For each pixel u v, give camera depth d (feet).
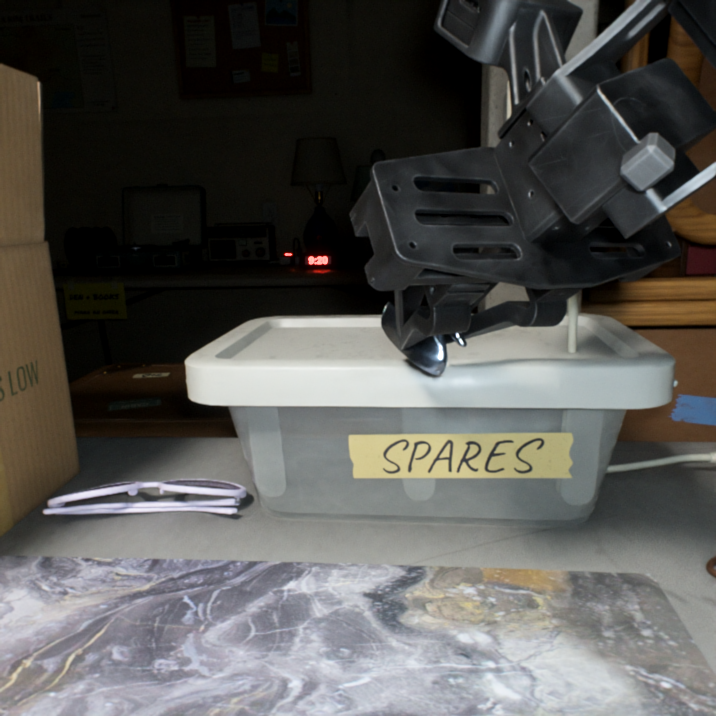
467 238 0.791
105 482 1.777
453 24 0.895
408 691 0.974
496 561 1.323
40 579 1.308
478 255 0.855
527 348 1.506
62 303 10.731
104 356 10.878
